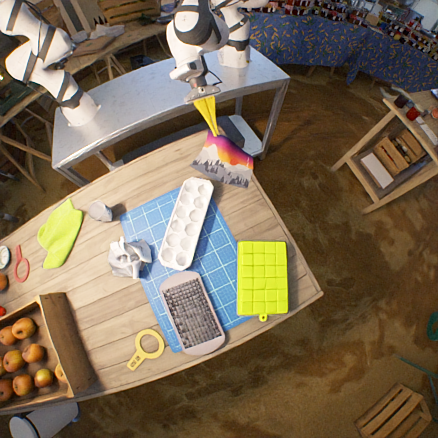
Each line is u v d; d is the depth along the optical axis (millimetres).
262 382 993
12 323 412
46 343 405
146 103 695
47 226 507
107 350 419
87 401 894
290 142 1560
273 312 454
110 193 567
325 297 1165
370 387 932
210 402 947
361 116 1731
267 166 1475
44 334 414
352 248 1270
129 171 592
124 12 1002
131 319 451
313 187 1422
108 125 660
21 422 489
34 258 493
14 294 449
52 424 614
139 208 547
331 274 1213
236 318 455
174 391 967
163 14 1134
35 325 412
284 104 1725
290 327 1108
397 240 1285
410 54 1237
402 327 1062
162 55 2087
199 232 498
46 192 1413
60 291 464
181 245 500
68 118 631
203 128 1286
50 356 393
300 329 1102
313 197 1395
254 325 452
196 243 489
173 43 383
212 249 511
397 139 1253
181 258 501
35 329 406
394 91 1997
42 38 322
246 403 945
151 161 603
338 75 1995
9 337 357
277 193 1401
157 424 877
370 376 961
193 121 1629
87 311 451
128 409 903
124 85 749
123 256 478
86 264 494
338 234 1304
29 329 380
